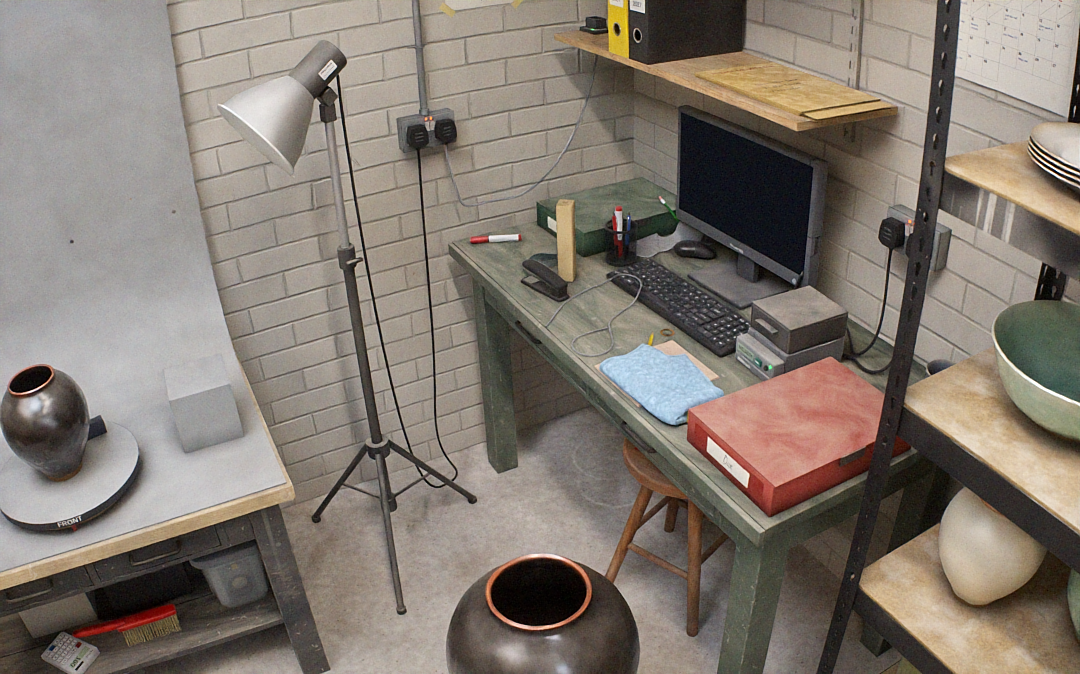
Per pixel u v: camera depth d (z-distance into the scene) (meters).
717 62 1.936
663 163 2.519
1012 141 1.443
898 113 1.682
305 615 1.961
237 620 2.014
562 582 1.836
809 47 1.851
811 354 1.770
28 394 1.545
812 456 1.470
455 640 1.603
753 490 1.472
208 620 2.010
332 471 2.639
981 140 1.510
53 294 1.944
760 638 1.671
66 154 1.816
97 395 1.978
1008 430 1.223
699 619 2.202
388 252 2.405
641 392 1.723
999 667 1.307
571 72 2.417
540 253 2.281
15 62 1.654
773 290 2.094
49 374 1.681
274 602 2.070
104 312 2.024
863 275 1.922
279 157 1.723
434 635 2.186
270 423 2.461
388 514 2.263
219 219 2.124
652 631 2.176
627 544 2.230
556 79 2.405
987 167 1.105
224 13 1.892
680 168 2.185
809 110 1.579
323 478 2.634
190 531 1.672
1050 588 1.443
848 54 1.735
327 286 2.361
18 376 1.606
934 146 1.123
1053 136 1.103
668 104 2.409
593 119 2.522
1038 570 1.487
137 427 1.912
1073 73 1.265
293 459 2.552
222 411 1.824
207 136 2.012
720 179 2.061
